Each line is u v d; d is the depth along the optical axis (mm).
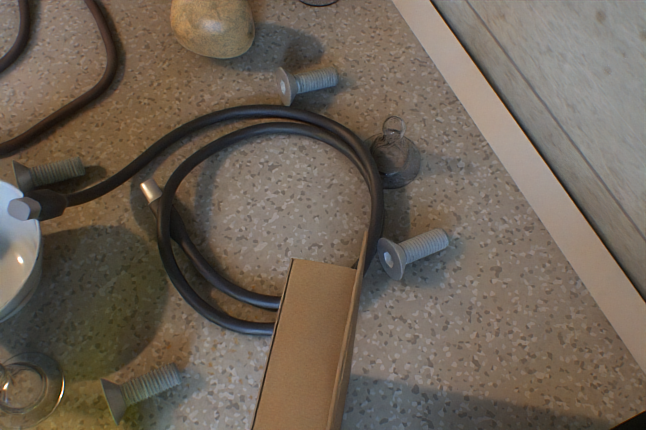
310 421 156
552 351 309
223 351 312
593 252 322
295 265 174
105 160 361
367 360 309
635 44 249
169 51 395
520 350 310
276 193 350
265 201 348
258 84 383
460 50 376
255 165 358
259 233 340
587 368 305
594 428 293
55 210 288
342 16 405
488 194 348
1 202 315
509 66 342
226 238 339
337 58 391
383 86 381
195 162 348
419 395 301
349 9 408
